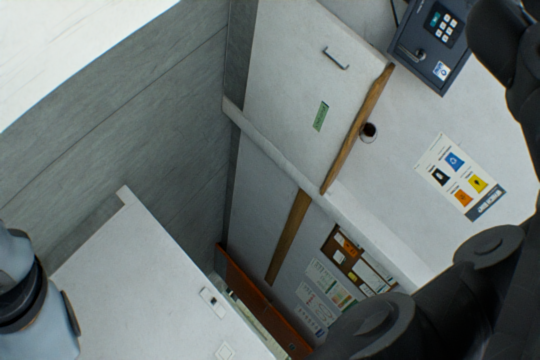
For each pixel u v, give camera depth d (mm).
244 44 2272
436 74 1401
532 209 1670
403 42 1428
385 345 71
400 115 1955
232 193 4046
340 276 3353
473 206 1926
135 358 1941
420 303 81
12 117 359
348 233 2592
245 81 2456
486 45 82
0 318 265
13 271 255
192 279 2168
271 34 2072
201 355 1999
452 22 1240
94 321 1986
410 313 76
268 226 3864
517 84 77
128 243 2203
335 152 2209
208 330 2060
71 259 2109
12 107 353
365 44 1720
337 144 2162
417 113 1875
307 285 3966
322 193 2429
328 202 2558
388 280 2822
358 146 2296
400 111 1941
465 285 79
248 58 2314
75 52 385
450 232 2144
